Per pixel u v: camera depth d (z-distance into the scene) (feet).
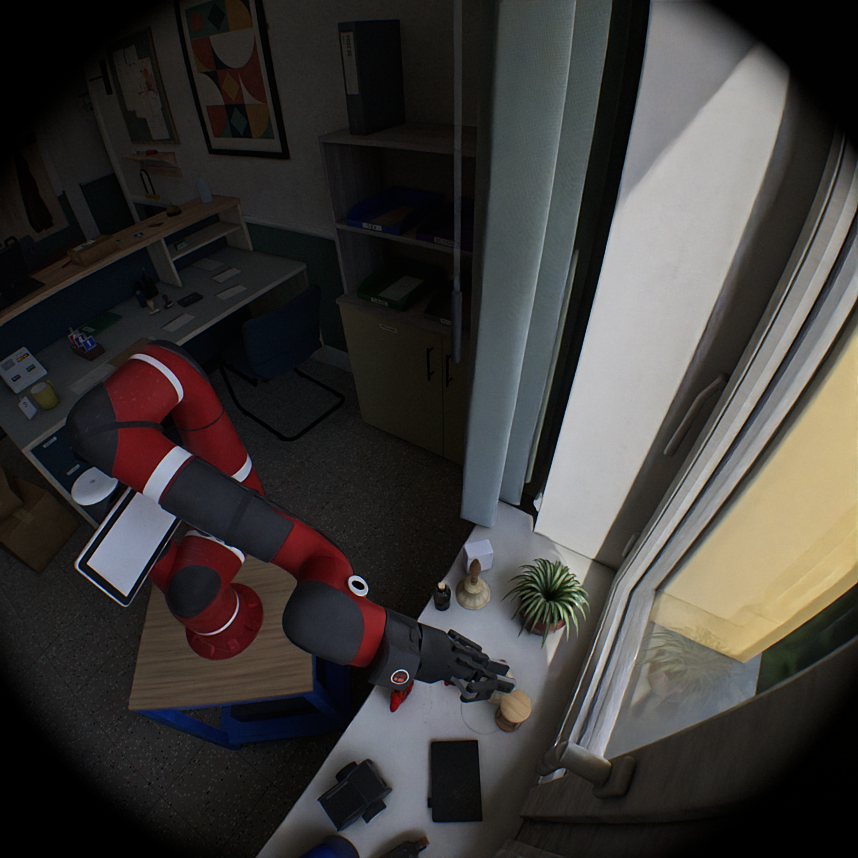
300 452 8.091
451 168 5.582
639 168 1.687
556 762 1.075
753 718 0.577
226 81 6.424
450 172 5.625
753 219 1.571
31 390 5.371
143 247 7.550
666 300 1.972
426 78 4.995
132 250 6.720
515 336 2.284
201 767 4.586
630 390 2.381
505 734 2.675
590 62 1.588
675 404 2.282
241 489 2.130
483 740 2.656
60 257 11.931
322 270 8.183
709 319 1.915
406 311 6.144
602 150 2.040
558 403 3.514
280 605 3.746
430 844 2.249
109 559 2.275
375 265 6.839
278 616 3.676
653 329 2.095
